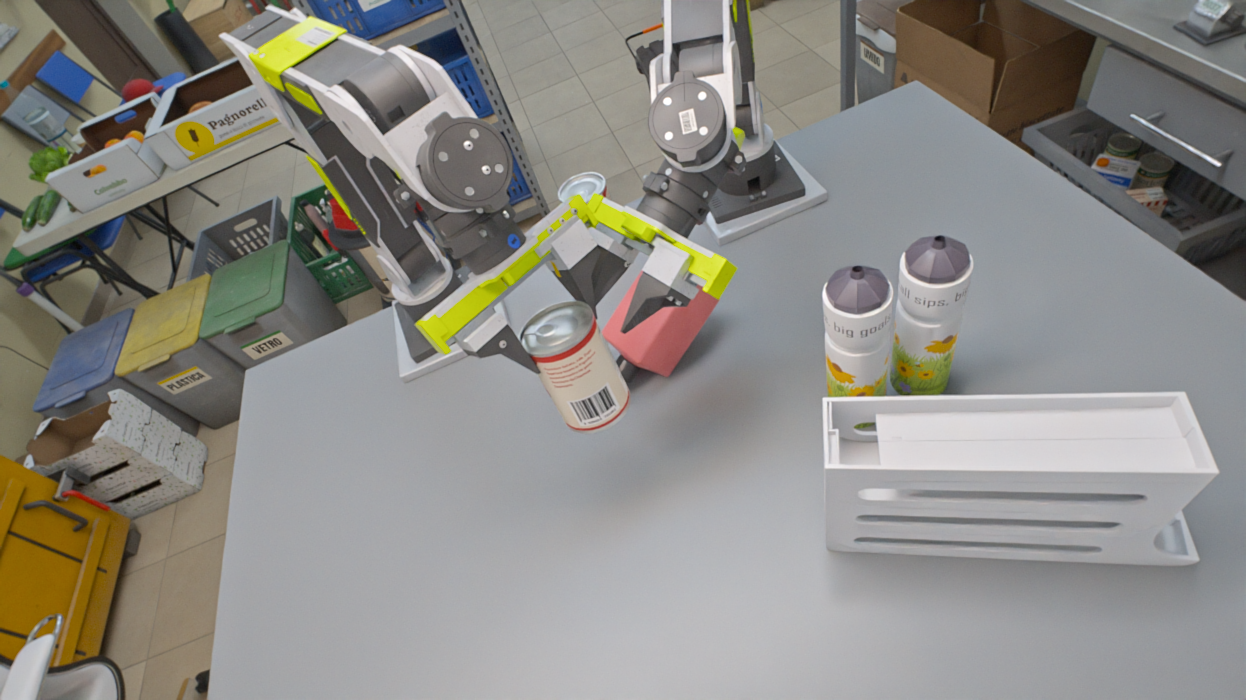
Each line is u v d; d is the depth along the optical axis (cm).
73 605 175.0
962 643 55.4
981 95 161.2
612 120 292.9
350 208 74.0
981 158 91.4
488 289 53.1
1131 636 52.3
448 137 42.7
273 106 63.4
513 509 76.0
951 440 50.5
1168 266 72.6
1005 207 84.6
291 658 71.5
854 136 101.9
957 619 56.6
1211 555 54.2
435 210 49.9
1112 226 78.1
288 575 78.6
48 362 270.1
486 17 414.4
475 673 65.1
